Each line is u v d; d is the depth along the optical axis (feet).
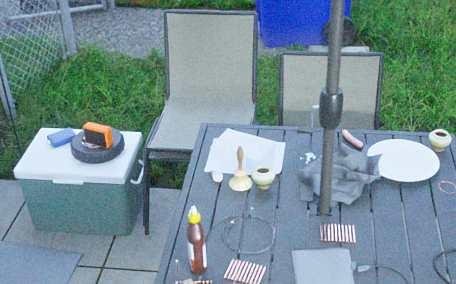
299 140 8.407
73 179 9.870
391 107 13.119
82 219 10.355
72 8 17.628
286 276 6.468
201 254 6.360
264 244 6.850
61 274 9.783
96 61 15.190
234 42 10.339
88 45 16.219
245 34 10.265
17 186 11.617
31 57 15.028
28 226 10.729
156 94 13.206
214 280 6.451
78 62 14.789
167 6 18.109
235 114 10.429
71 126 12.930
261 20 15.794
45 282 9.667
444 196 7.410
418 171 7.771
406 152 8.093
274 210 7.292
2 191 11.512
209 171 7.845
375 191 7.517
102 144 9.945
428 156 7.961
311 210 7.274
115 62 15.116
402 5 17.217
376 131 8.522
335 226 7.023
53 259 9.985
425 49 15.490
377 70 9.438
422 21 16.595
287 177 7.778
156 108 13.237
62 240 10.431
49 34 16.806
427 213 7.180
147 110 13.206
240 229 7.050
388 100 13.269
